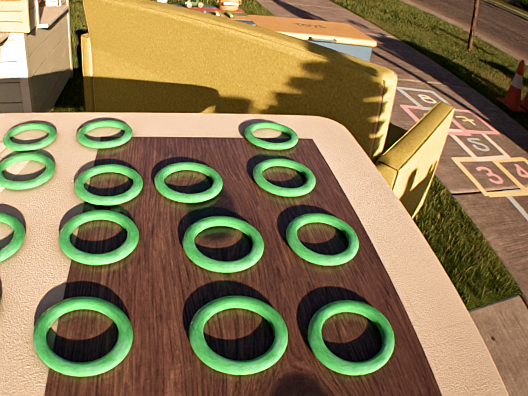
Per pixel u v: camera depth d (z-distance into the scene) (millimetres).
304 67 934
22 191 473
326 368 271
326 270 366
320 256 371
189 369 279
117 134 598
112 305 324
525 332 921
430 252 375
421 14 6649
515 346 887
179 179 501
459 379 235
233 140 586
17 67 1842
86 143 560
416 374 251
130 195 459
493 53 4630
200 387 265
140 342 301
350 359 276
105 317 322
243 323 317
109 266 374
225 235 414
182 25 1210
